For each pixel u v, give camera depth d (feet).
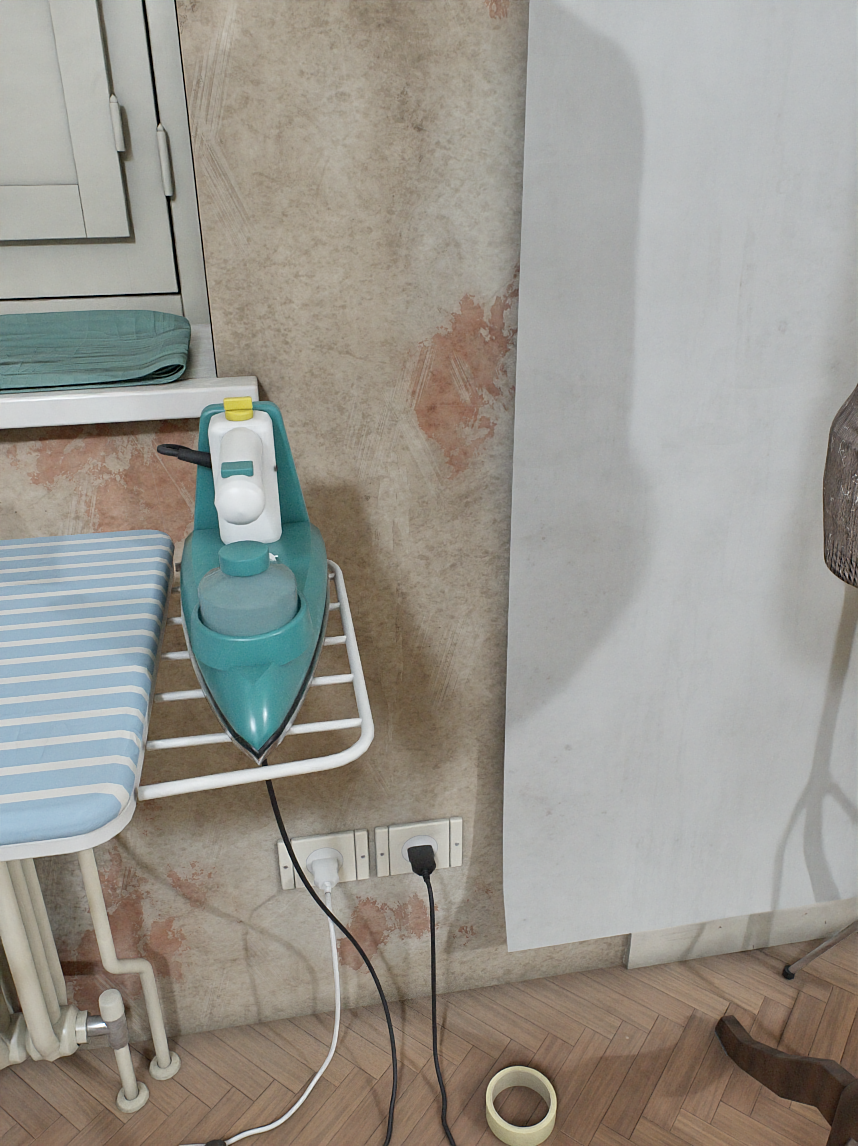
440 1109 4.062
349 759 1.798
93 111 3.449
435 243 3.039
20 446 3.084
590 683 3.822
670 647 3.814
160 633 2.231
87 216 3.597
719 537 3.632
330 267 3.013
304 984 4.404
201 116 2.761
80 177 3.535
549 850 4.141
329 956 4.353
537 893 4.191
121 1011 3.857
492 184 2.991
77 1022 3.841
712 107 2.928
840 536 2.157
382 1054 4.303
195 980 4.267
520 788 3.988
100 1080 4.197
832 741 4.192
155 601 2.243
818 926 4.841
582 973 4.703
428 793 4.035
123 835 3.843
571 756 3.964
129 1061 4.003
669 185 3.011
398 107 2.845
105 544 2.535
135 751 1.734
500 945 4.527
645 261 3.108
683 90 2.889
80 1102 4.104
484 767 4.027
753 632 3.854
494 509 3.497
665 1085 4.155
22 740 1.733
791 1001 4.544
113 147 3.511
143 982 3.979
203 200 2.860
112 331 3.509
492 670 3.814
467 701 3.859
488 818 4.158
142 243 3.728
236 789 3.844
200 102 2.745
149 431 3.139
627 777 4.066
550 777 3.991
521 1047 4.330
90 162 3.519
